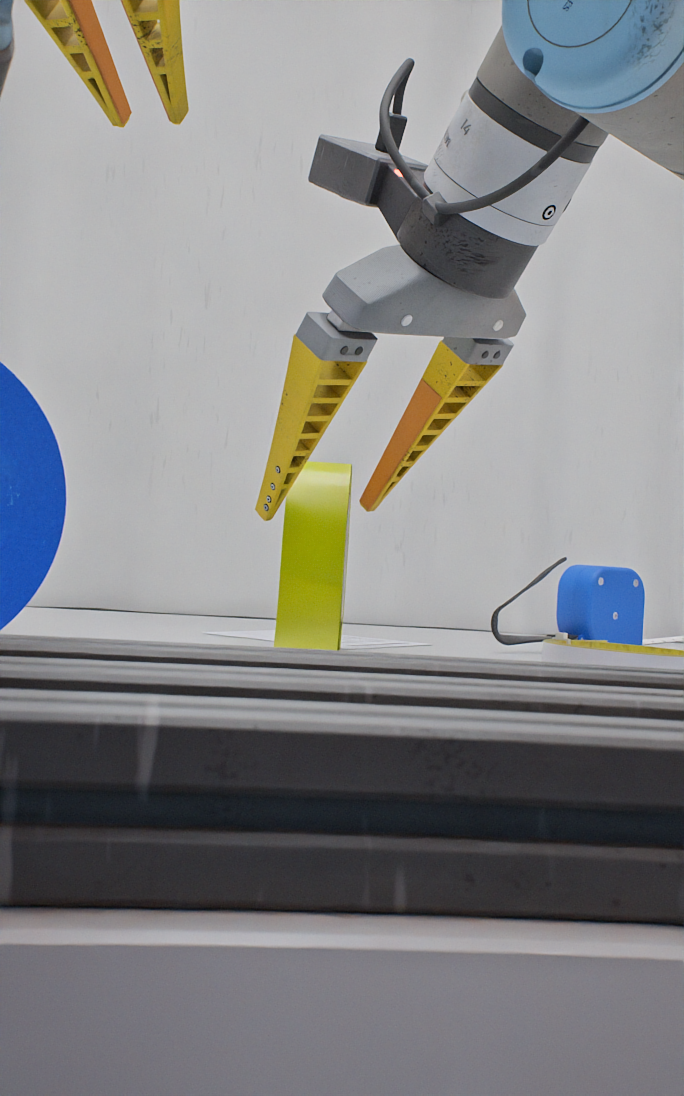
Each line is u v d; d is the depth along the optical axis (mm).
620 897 243
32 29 1008
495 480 1062
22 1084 218
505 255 656
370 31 1042
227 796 239
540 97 617
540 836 246
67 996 219
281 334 1050
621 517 1067
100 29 568
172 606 1030
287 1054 223
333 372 677
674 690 336
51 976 218
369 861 237
